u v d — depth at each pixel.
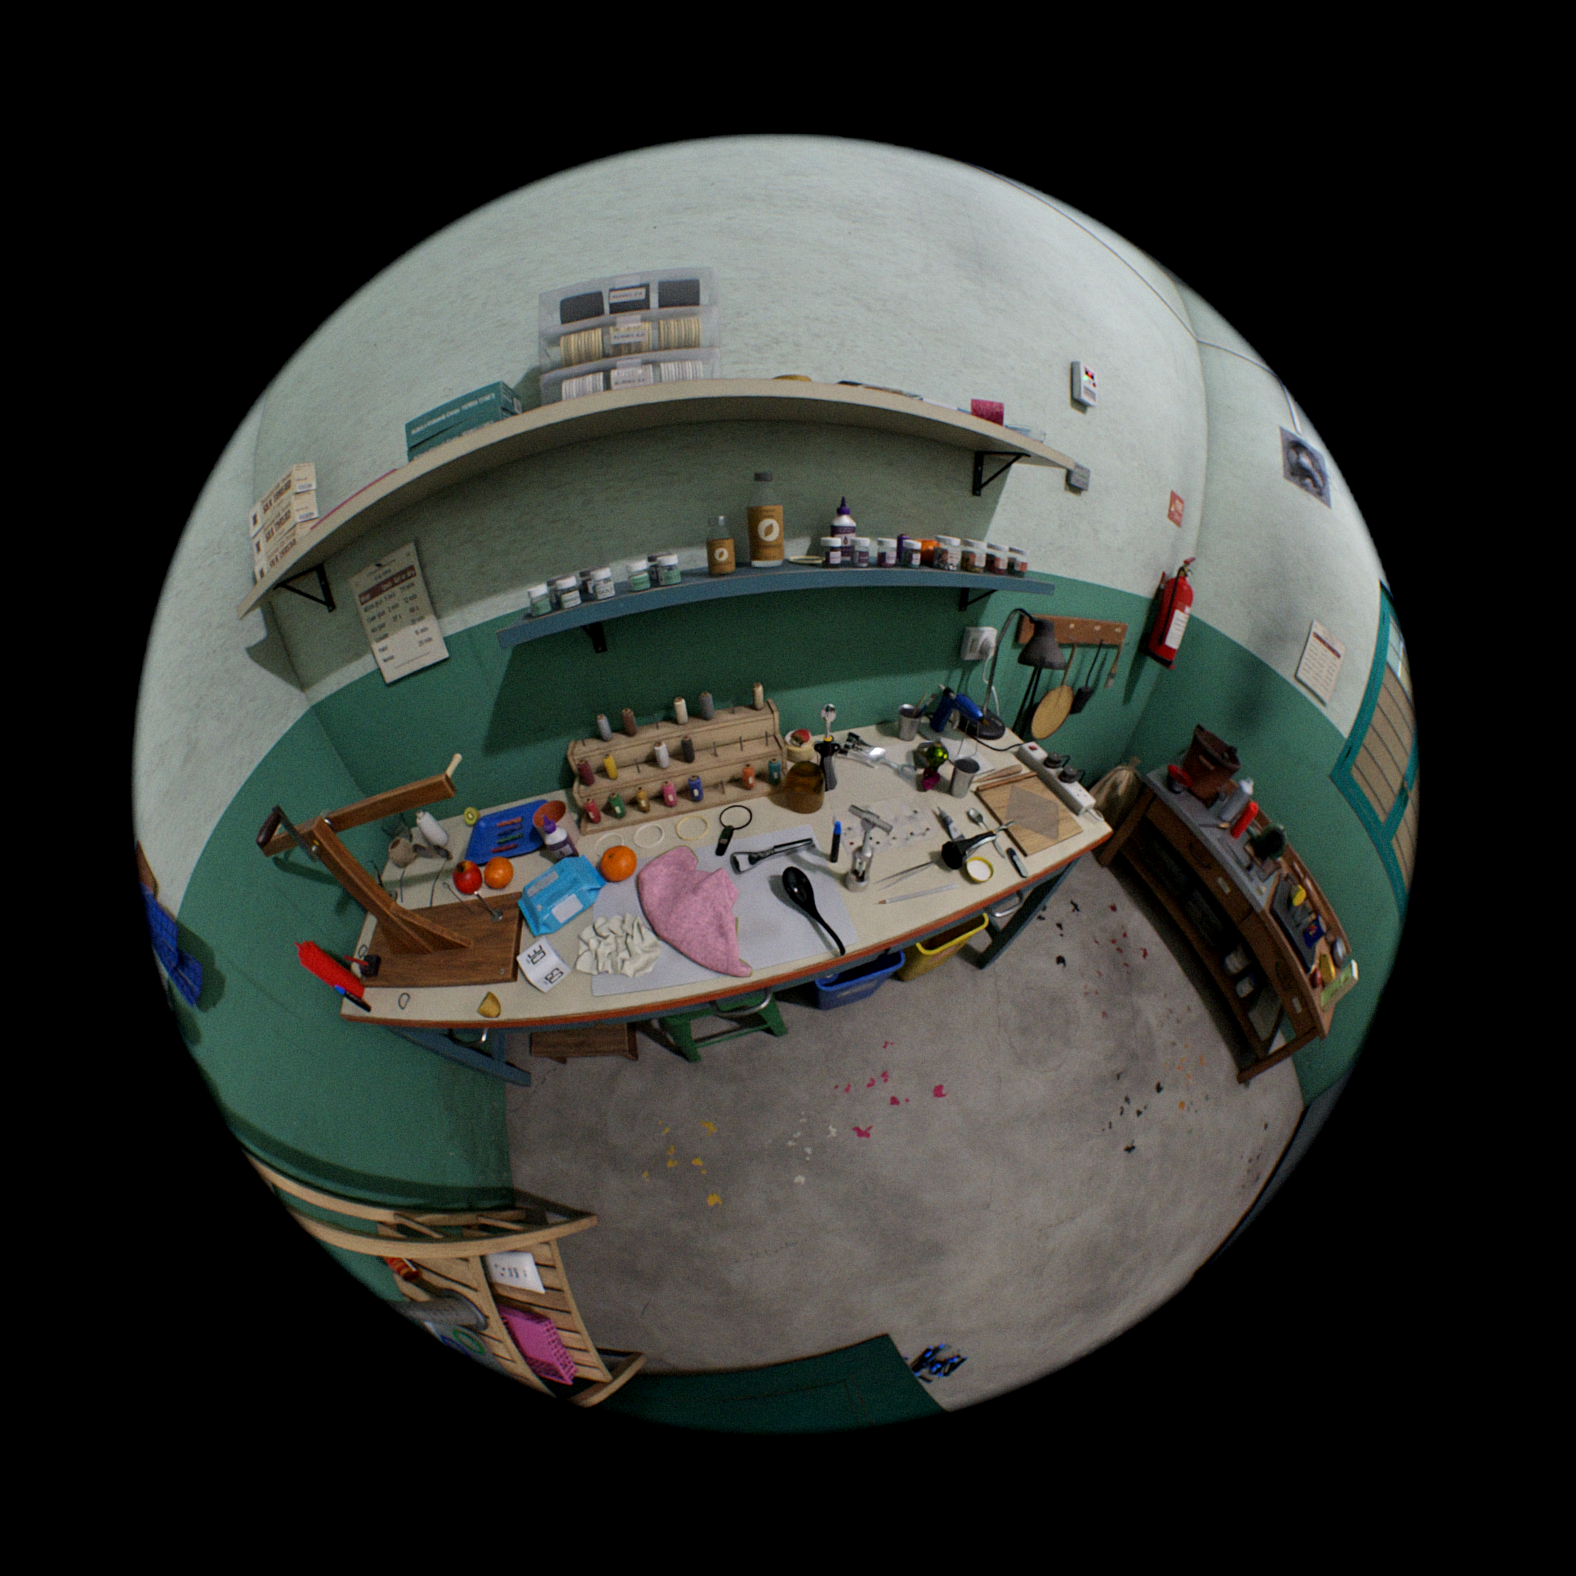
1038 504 0.687
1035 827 0.699
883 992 1.178
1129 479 0.637
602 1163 0.727
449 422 0.244
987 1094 0.853
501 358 0.261
